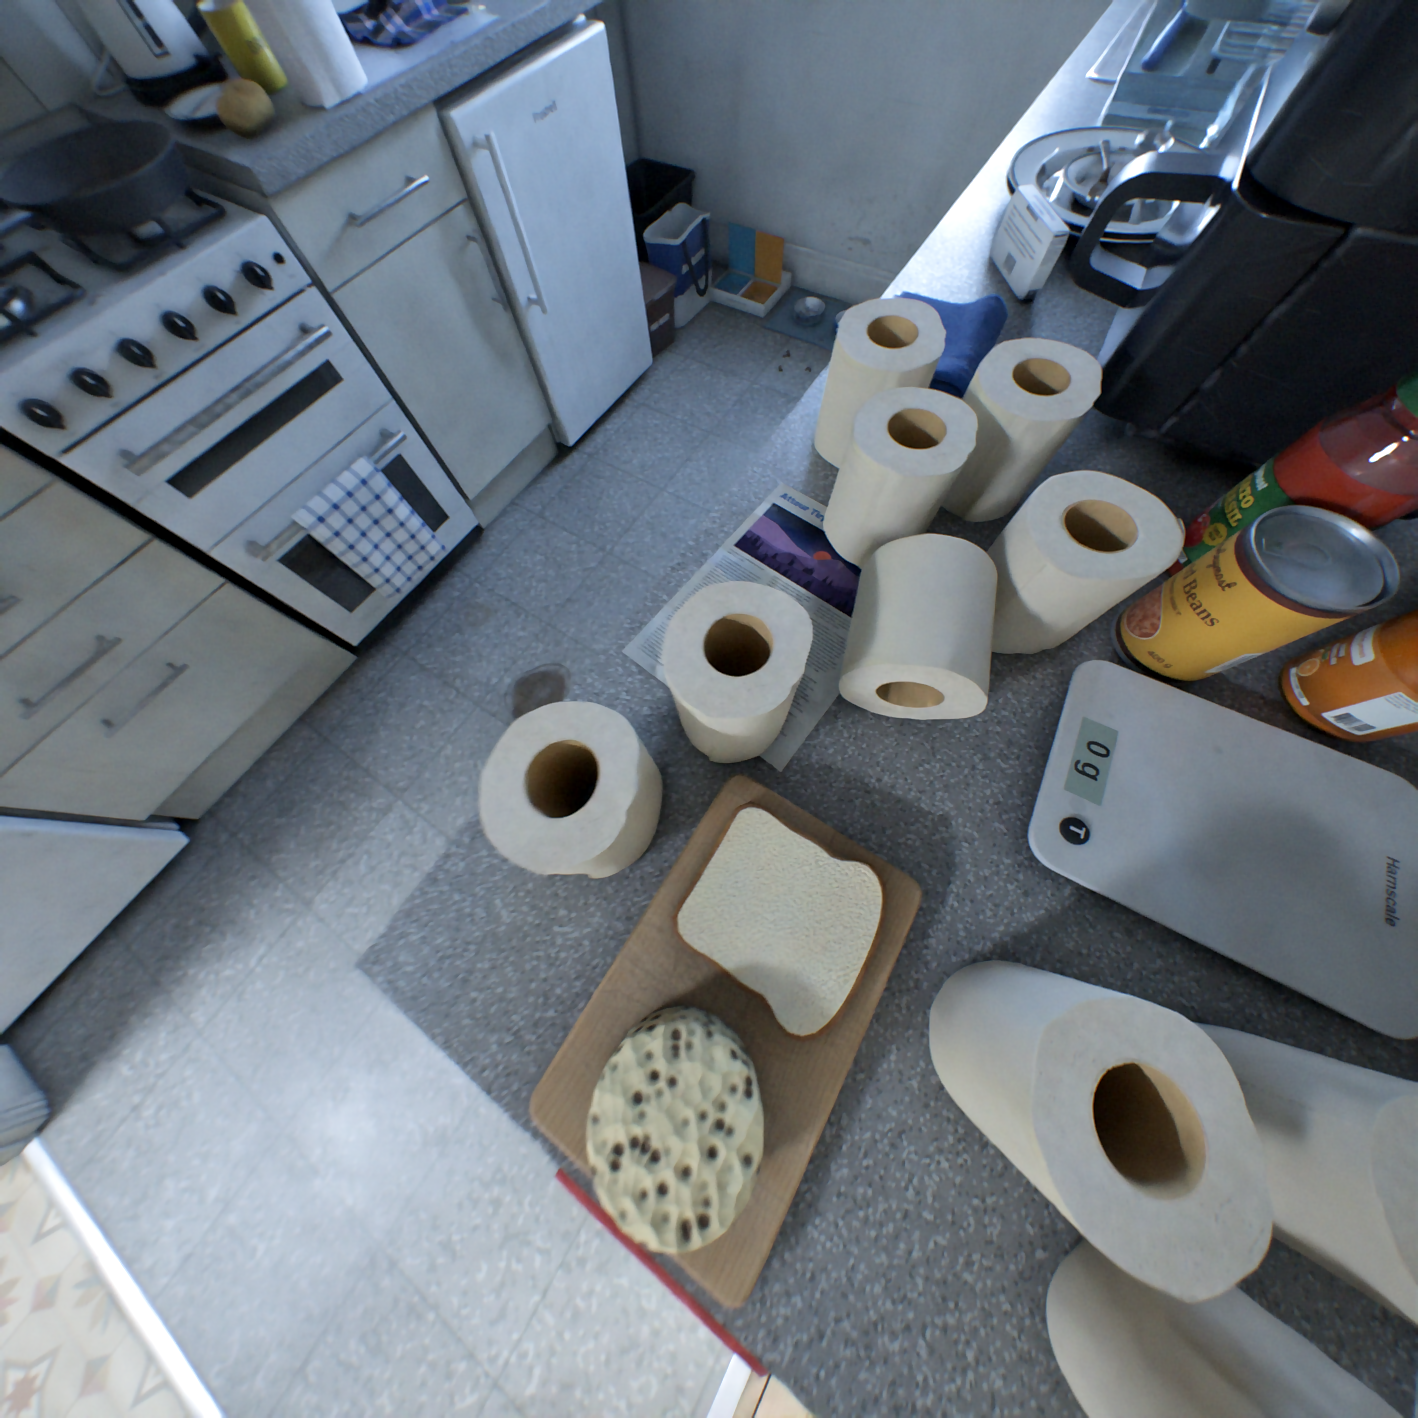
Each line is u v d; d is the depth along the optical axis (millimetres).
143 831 1148
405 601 1488
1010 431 348
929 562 303
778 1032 272
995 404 344
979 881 313
